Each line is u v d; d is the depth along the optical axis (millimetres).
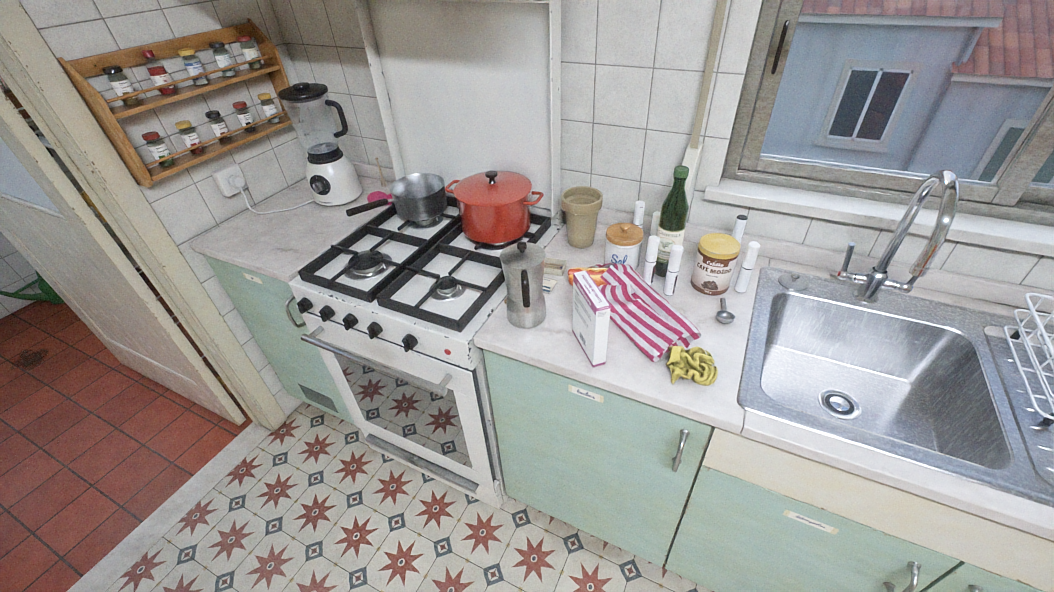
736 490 1010
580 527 1474
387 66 1382
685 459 1024
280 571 1536
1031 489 739
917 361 1091
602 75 1188
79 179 1248
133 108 1200
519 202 1263
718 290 1133
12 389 2222
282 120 1605
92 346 2433
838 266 1189
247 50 1437
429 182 1525
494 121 1329
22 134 1186
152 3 1239
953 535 815
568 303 1148
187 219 1453
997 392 885
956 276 1084
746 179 1242
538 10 1101
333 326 1312
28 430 2030
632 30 1096
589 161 1349
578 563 1513
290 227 1505
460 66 1276
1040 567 773
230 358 1693
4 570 1578
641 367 976
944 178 822
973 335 1001
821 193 1175
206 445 1928
